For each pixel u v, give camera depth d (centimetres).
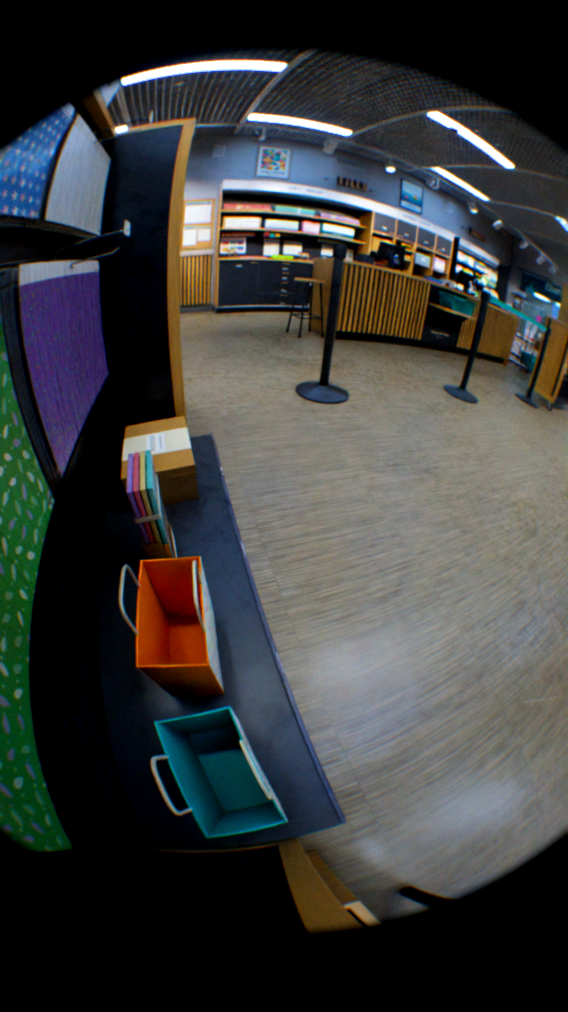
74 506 58.2
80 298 46.9
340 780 45.0
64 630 39.2
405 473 131.1
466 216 366.1
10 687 14.8
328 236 363.4
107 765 29.7
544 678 57.0
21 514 27.5
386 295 276.4
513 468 145.4
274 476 123.0
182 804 28.5
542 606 78.4
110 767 30.1
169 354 87.9
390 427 161.9
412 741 51.6
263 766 37.3
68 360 45.2
